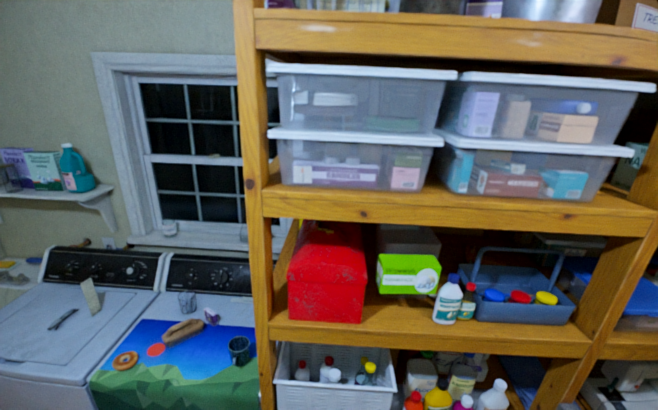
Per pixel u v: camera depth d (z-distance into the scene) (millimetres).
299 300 804
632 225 662
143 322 1383
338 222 991
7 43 1417
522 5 613
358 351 1176
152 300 1544
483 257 1136
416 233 1374
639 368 1005
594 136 1166
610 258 759
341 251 817
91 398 1159
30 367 1132
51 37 1402
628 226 664
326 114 656
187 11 1338
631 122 1183
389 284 789
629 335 819
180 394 1089
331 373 998
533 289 991
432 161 1018
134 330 1335
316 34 548
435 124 1055
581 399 1195
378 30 541
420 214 677
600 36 526
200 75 1508
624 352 807
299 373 1137
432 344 825
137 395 1098
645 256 689
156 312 1449
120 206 1738
